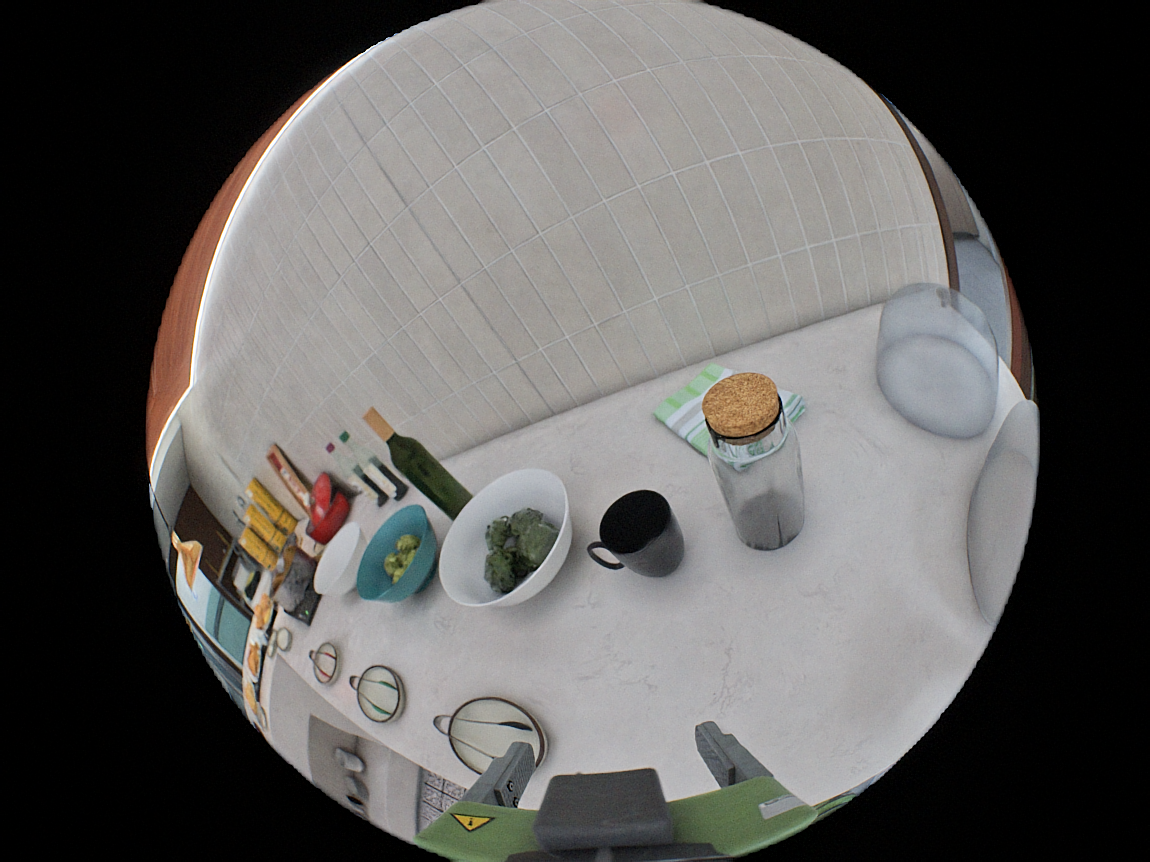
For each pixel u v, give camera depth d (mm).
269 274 602
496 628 479
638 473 580
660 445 602
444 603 568
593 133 440
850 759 132
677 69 325
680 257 582
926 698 117
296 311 692
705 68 312
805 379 531
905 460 332
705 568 402
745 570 372
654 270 606
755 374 301
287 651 685
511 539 584
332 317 708
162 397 485
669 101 380
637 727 288
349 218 536
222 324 697
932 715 80
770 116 357
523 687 383
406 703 419
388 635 566
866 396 435
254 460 1252
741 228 525
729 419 280
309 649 645
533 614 471
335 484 1219
